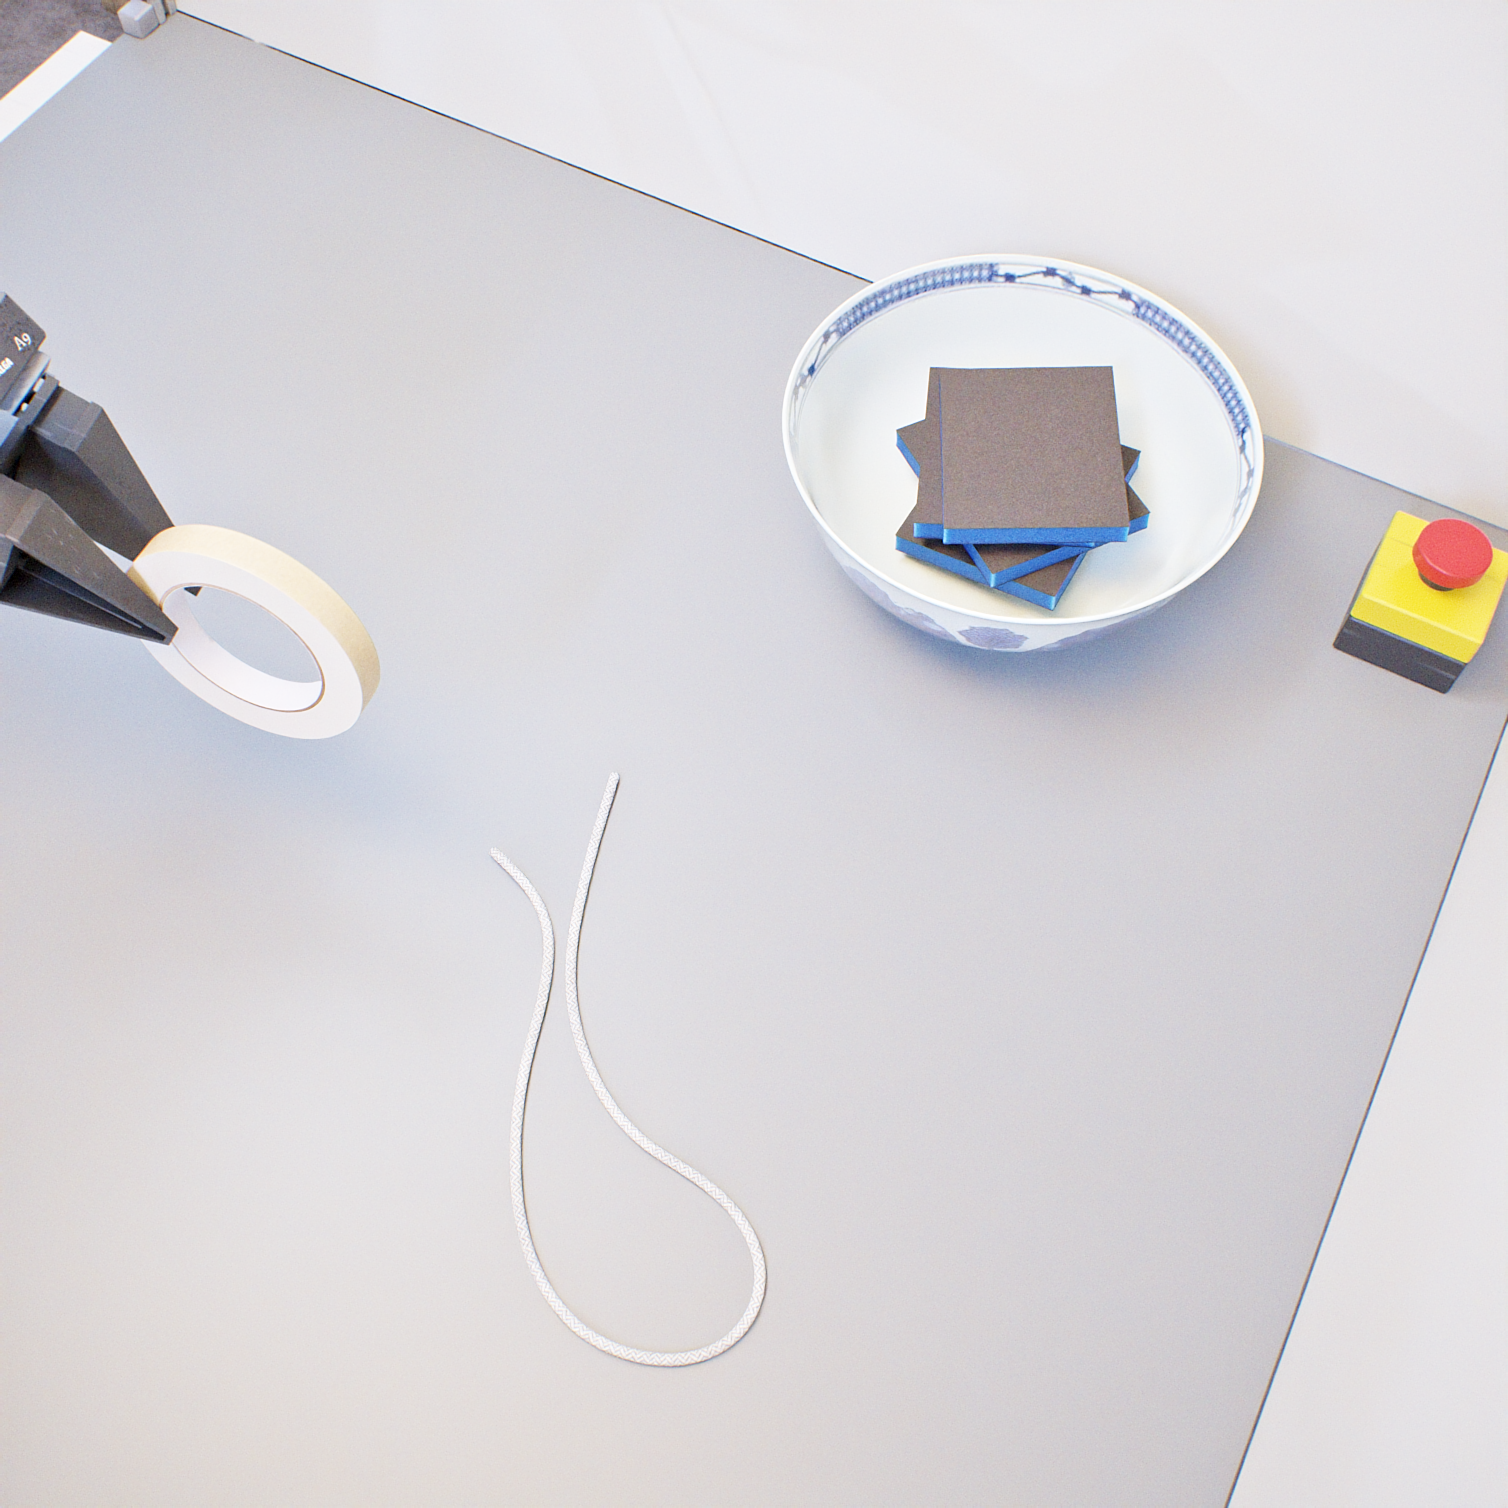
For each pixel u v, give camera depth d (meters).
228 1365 0.759
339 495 1.012
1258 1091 0.833
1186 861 0.897
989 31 0.917
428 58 1.148
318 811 0.903
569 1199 0.800
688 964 0.862
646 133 1.103
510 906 0.877
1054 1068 0.837
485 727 0.931
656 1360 0.758
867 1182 0.806
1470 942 0.781
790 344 1.080
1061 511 0.897
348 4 1.145
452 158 1.163
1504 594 0.990
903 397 1.007
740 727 0.934
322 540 0.995
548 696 0.942
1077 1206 0.802
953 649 0.963
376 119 1.182
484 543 0.996
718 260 1.118
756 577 0.986
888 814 0.908
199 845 0.891
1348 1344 0.664
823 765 0.923
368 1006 0.847
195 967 0.856
